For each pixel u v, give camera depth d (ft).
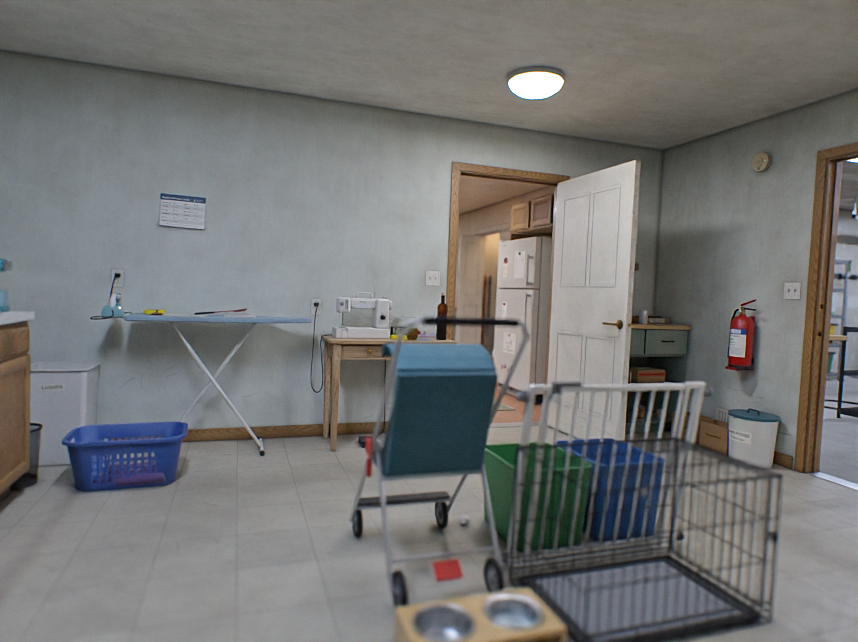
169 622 5.796
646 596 6.607
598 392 13.266
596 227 13.466
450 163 14.050
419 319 5.669
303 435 13.208
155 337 12.080
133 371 11.979
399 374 6.245
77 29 9.852
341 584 6.678
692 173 15.078
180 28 9.650
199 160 12.158
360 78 11.600
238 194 12.459
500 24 9.043
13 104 11.003
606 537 8.130
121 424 10.294
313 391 13.263
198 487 9.656
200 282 12.310
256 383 12.826
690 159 15.157
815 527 9.001
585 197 13.893
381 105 13.240
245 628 5.747
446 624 5.537
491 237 29.202
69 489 9.325
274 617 5.958
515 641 5.161
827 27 8.711
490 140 14.368
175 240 12.096
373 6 8.634
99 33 9.976
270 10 8.891
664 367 15.790
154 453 11.461
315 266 13.106
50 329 11.433
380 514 8.812
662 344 14.763
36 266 11.289
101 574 6.683
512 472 7.758
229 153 12.348
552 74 10.699
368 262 13.514
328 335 13.028
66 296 11.491
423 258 13.965
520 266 18.886
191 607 6.080
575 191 14.288
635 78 11.016
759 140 13.152
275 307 12.864
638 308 16.195
